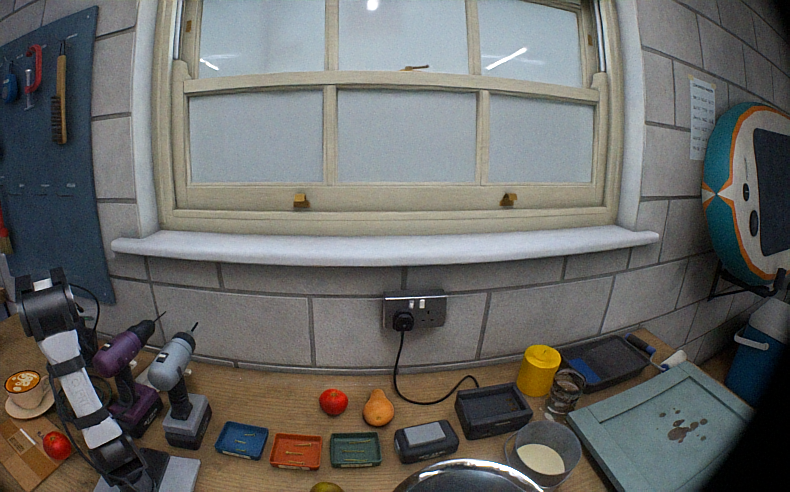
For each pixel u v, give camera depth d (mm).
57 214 668
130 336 505
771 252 420
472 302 700
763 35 531
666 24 577
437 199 775
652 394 410
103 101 638
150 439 440
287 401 624
